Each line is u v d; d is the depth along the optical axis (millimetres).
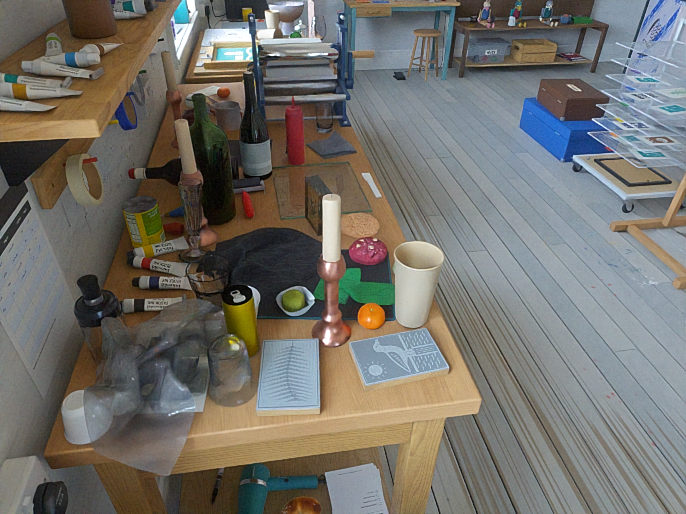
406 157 3707
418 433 894
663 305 2370
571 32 5735
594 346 2147
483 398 1917
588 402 1906
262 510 1338
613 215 3047
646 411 1875
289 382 813
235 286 834
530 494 1608
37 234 819
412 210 3073
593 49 5873
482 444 1755
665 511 1568
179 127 1006
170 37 2195
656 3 4110
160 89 1947
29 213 798
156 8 1104
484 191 3282
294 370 834
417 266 938
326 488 1432
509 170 3541
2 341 691
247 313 813
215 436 760
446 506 1574
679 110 2869
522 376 2007
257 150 1368
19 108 560
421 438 905
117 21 992
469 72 5550
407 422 818
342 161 1542
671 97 2760
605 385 1974
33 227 807
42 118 556
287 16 3133
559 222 2973
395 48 5530
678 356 2104
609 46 5888
